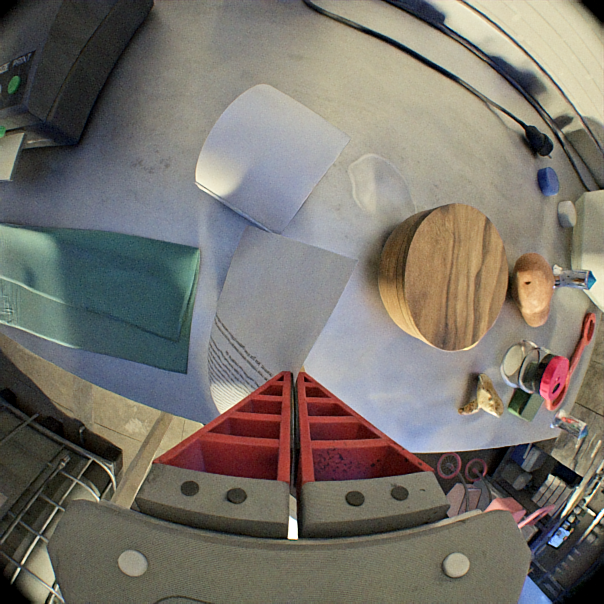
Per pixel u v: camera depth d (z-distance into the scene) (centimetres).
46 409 99.0
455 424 29.5
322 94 21.8
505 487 133.1
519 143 26.2
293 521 24.9
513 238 27.4
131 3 12.2
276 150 13.2
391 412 27.2
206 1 17.6
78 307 20.4
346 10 20.3
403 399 27.3
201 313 22.8
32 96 9.1
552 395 21.1
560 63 16.0
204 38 18.8
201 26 18.4
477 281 19.1
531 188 27.3
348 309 24.8
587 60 10.9
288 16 19.6
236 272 19.3
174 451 5.8
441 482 147.6
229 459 6.8
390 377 26.6
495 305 19.9
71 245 18.7
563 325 32.1
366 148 23.2
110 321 21.4
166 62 18.6
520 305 25.7
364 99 22.4
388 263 20.5
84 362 21.4
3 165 12.2
